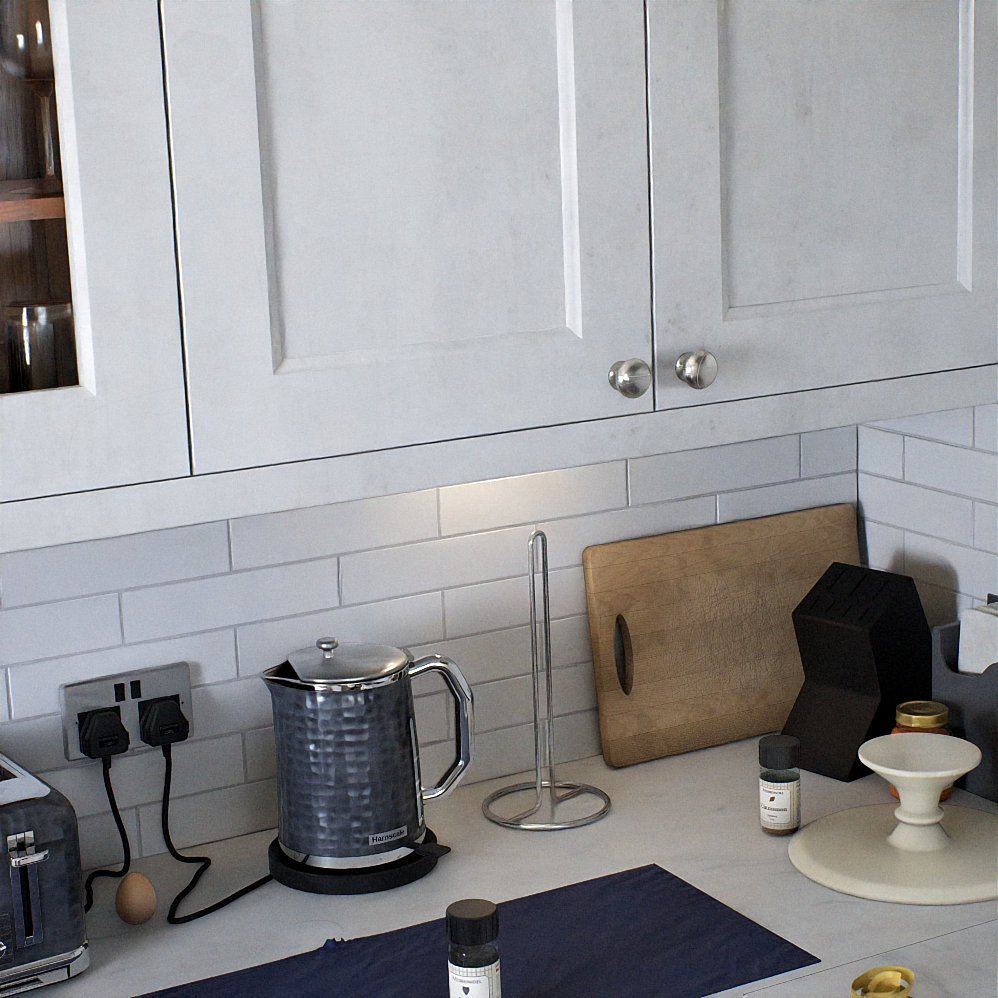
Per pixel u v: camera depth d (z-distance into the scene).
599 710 2.628
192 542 2.367
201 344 1.972
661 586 2.648
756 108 2.237
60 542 1.943
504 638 2.584
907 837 2.302
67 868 2.063
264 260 1.989
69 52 1.868
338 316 2.044
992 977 2.026
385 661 2.290
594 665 2.623
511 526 2.564
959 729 2.504
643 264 2.191
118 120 1.899
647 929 2.161
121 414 1.946
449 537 2.525
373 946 2.146
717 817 2.458
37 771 2.325
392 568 2.493
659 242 2.196
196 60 1.925
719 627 2.690
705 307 2.236
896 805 2.435
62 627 2.310
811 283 2.309
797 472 2.757
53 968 2.068
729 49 2.208
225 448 2.001
